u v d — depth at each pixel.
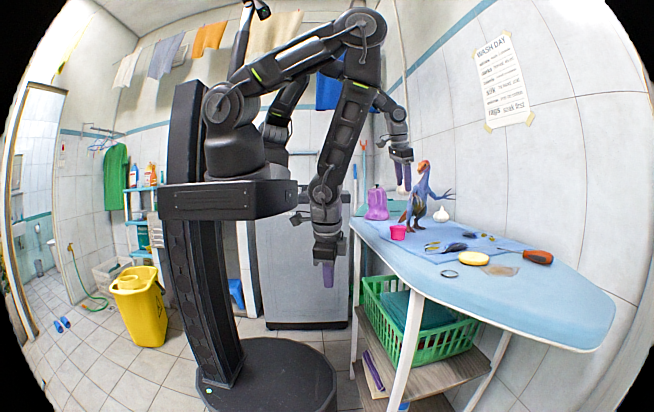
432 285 0.321
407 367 0.413
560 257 0.352
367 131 2.021
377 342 0.709
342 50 0.383
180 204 0.446
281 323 1.480
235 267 2.043
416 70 1.073
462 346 0.576
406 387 0.482
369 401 0.737
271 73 0.381
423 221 0.825
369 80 0.374
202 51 1.487
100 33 0.654
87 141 1.214
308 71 0.433
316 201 0.494
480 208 0.707
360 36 0.325
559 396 0.183
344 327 1.549
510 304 0.216
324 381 0.755
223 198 0.446
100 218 1.587
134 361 0.778
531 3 0.209
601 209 0.220
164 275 1.540
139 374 0.697
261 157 0.497
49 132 0.904
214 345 0.630
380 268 1.904
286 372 0.796
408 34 1.082
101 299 1.250
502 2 0.323
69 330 0.562
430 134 1.033
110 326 0.970
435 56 0.854
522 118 0.456
